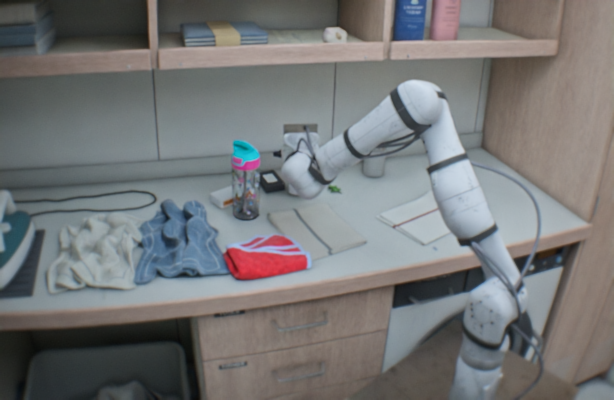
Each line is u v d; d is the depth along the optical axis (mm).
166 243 1226
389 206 1478
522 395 940
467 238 947
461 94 1835
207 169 1615
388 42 1313
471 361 931
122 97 1483
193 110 1561
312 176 1130
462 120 1871
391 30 1614
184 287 1091
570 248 1460
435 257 1239
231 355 1160
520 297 900
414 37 1427
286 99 1640
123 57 1115
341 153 1072
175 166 1581
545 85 1558
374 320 1256
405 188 1588
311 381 1265
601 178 1363
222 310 1072
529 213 1447
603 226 1435
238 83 1577
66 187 1480
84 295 1029
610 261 1511
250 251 1169
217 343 1136
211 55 1175
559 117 1502
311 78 1644
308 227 1347
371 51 1291
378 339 1284
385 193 1553
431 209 1456
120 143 1522
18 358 1422
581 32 1391
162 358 1630
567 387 1017
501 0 1716
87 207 1381
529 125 1644
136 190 1485
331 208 1458
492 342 891
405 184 1613
